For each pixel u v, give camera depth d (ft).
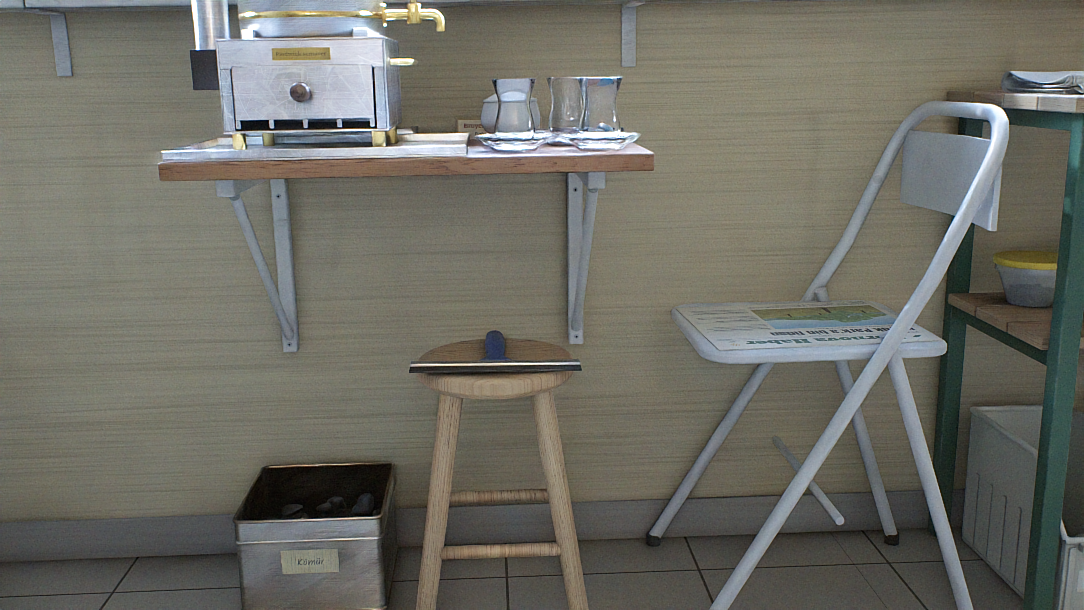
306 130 4.436
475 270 5.843
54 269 5.731
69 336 5.821
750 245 5.882
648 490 6.196
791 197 5.829
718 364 6.037
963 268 5.822
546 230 5.809
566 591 5.081
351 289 5.834
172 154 4.330
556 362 4.957
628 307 5.933
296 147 4.938
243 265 5.774
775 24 5.608
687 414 6.097
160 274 5.765
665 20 5.577
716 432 5.996
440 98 5.616
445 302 5.877
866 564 5.870
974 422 5.949
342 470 6.001
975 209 4.567
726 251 5.883
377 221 5.752
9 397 5.887
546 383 4.899
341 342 5.901
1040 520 4.979
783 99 5.701
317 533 5.285
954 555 5.010
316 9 4.363
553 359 4.998
